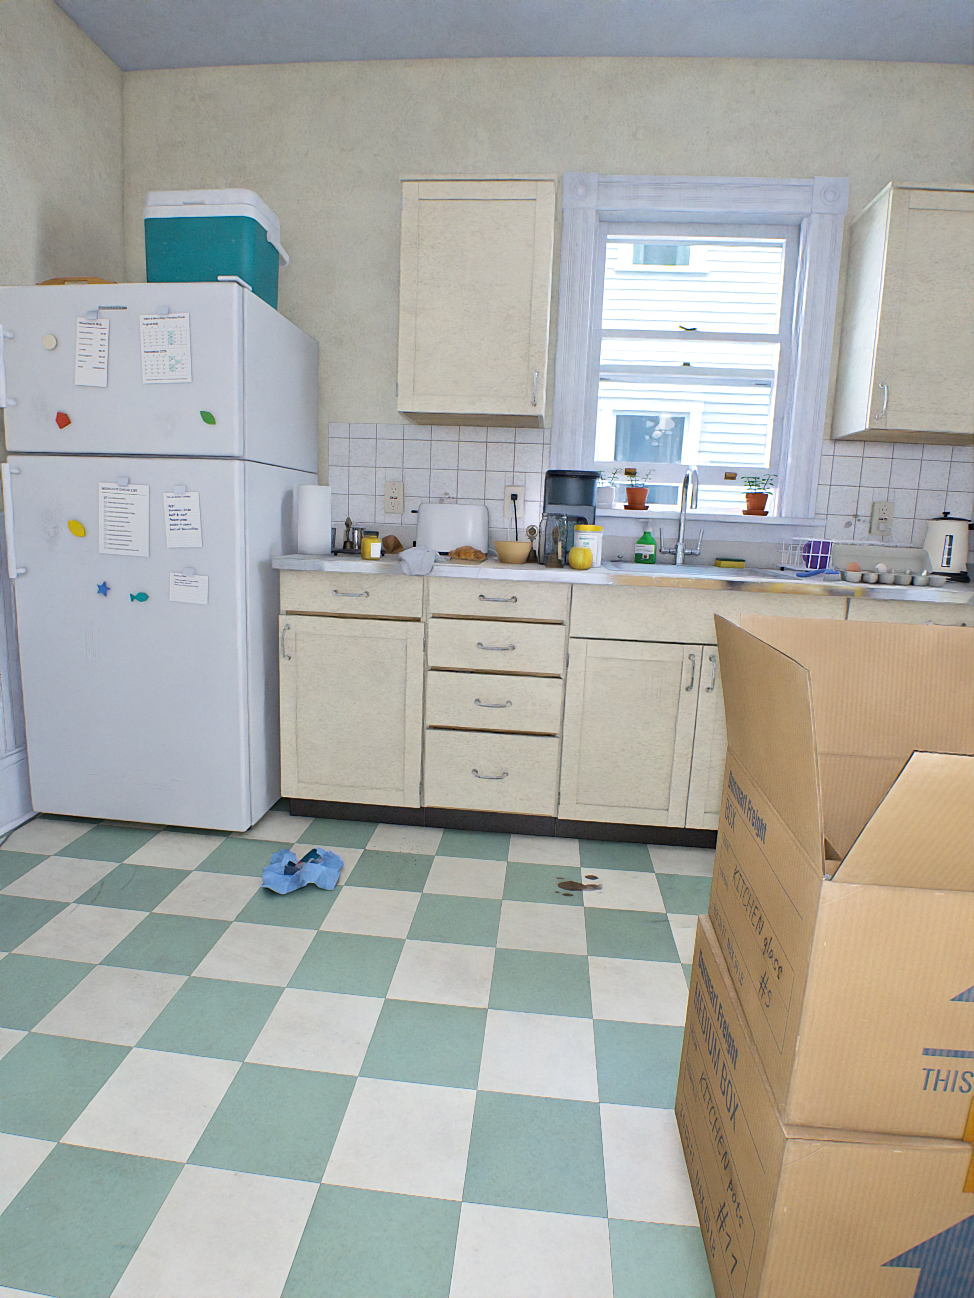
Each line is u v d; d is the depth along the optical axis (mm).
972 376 2199
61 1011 1437
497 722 2241
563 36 2318
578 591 2146
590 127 2461
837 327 2498
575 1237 1019
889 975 713
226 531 2052
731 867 1055
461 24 2279
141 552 2082
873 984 717
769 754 864
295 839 2275
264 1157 1130
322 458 2756
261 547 2222
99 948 1656
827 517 2609
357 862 2144
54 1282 910
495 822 2385
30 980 1525
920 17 2104
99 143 2480
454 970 1646
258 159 2584
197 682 2143
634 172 2473
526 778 2264
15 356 2022
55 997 1477
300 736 2321
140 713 2179
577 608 2155
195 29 2328
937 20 2109
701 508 2794
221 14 2252
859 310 2341
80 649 2161
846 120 2377
